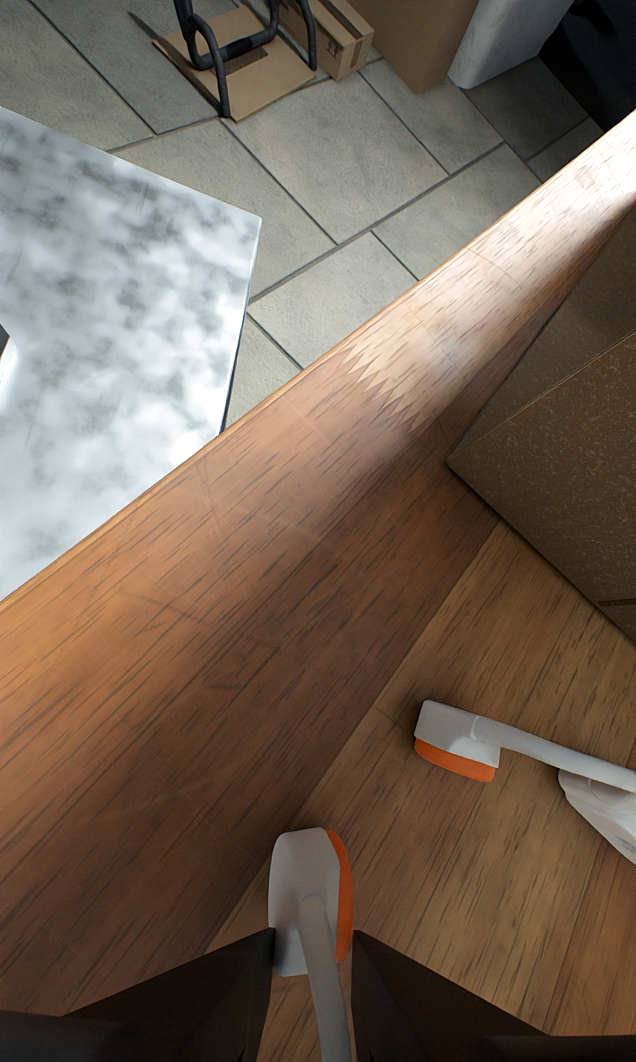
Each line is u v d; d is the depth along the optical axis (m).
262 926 0.094
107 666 0.097
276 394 0.133
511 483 0.130
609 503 0.113
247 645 0.109
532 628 0.140
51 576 0.099
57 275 0.300
